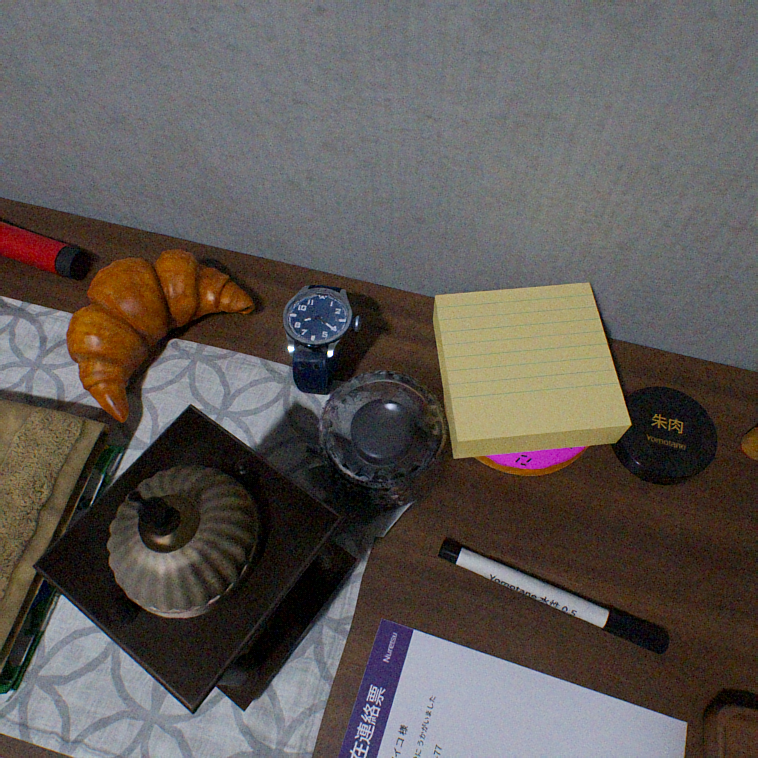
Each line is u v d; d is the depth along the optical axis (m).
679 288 0.411
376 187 0.407
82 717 0.344
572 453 0.387
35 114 0.437
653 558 0.385
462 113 0.339
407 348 0.455
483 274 0.454
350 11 0.306
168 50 0.357
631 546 0.389
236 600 0.268
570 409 0.361
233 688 0.329
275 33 0.328
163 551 0.247
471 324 0.387
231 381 0.441
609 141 0.329
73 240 0.502
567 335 0.384
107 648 0.361
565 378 0.370
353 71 0.335
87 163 0.469
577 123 0.325
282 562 0.275
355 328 0.400
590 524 0.395
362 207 0.427
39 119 0.440
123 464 0.413
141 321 0.418
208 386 0.439
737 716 0.336
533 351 0.379
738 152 0.314
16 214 0.514
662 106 0.304
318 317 0.403
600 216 0.376
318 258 0.494
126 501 0.264
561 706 0.347
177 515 0.248
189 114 0.396
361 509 0.390
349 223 0.446
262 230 0.482
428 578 0.380
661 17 0.269
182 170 0.446
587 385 0.368
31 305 0.471
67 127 0.440
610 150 0.334
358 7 0.303
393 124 0.358
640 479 0.409
